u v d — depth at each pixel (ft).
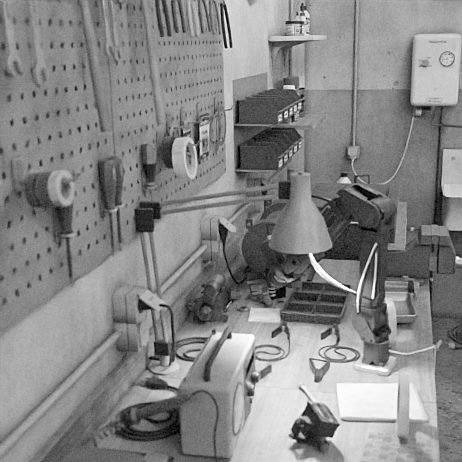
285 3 11.172
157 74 4.798
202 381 4.311
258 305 6.895
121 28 4.852
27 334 3.902
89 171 4.466
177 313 6.314
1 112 3.475
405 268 7.405
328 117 13.650
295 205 4.878
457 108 13.039
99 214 4.641
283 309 6.560
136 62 5.261
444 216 12.542
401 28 12.893
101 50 4.557
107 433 4.682
